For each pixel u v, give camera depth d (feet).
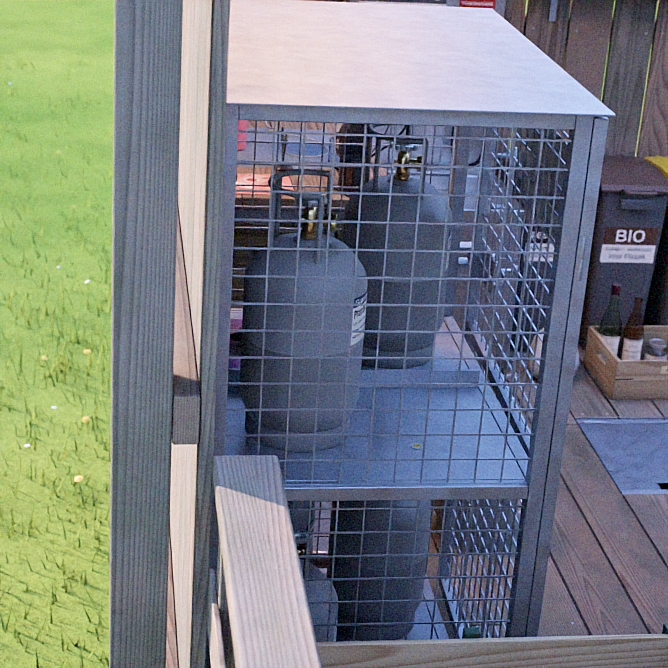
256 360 9.129
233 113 7.939
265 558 6.613
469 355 10.869
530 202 9.945
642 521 13.887
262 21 9.862
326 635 9.910
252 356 8.547
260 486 7.213
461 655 9.038
